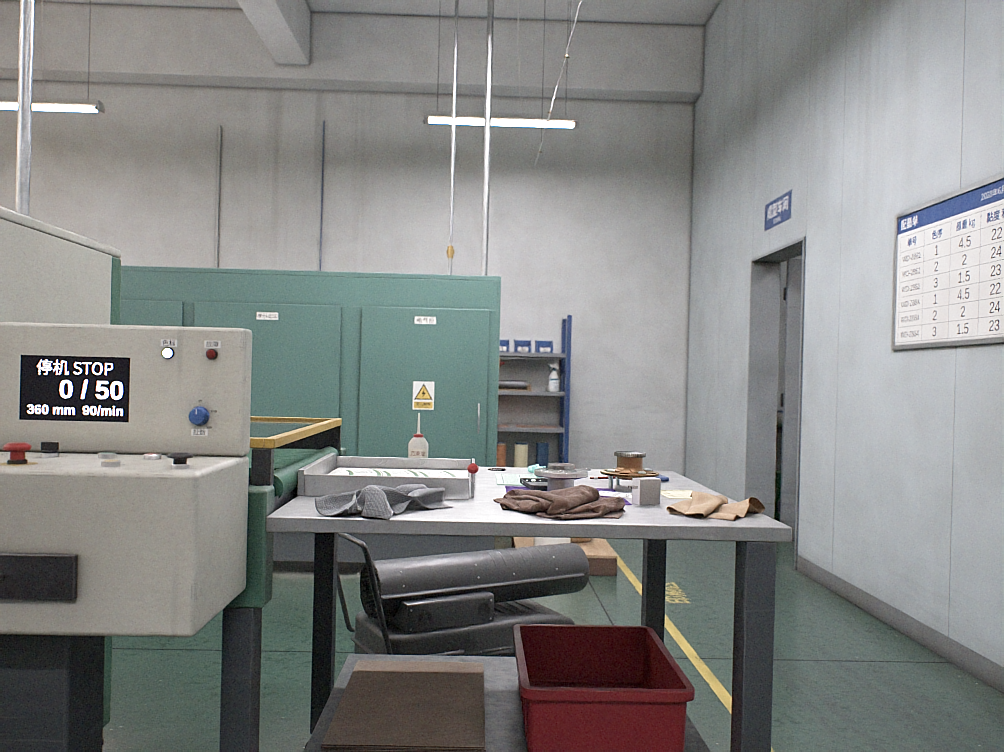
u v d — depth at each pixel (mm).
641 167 7935
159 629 1275
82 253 2292
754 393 6138
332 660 2520
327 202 7862
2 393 1509
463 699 2082
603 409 7935
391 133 7874
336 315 4685
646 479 1858
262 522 1587
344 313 4705
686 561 5328
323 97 7857
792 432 6122
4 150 7785
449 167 7889
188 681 3054
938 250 3645
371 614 2935
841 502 4560
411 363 4696
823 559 4775
